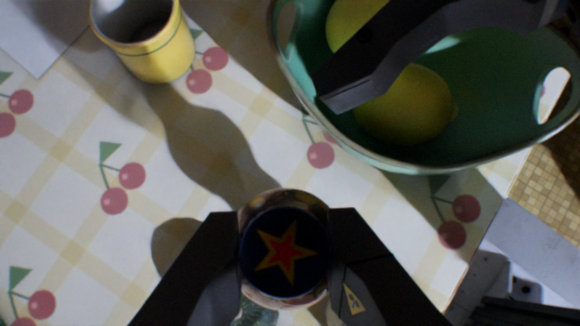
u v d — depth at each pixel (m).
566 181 1.227
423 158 0.450
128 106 0.500
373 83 0.168
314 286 0.133
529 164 1.239
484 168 0.479
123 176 0.483
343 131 0.458
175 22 0.424
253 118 0.495
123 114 0.498
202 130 0.493
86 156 0.488
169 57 0.459
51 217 0.475
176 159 0.486
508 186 0.474
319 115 0.383
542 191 1.222
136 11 0.486
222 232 0.147
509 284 0.656
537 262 0.725
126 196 0.478
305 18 0.433
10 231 0.472
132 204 0.476
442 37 0.177
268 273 0.133
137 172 0.484
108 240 0.469
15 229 0.473
